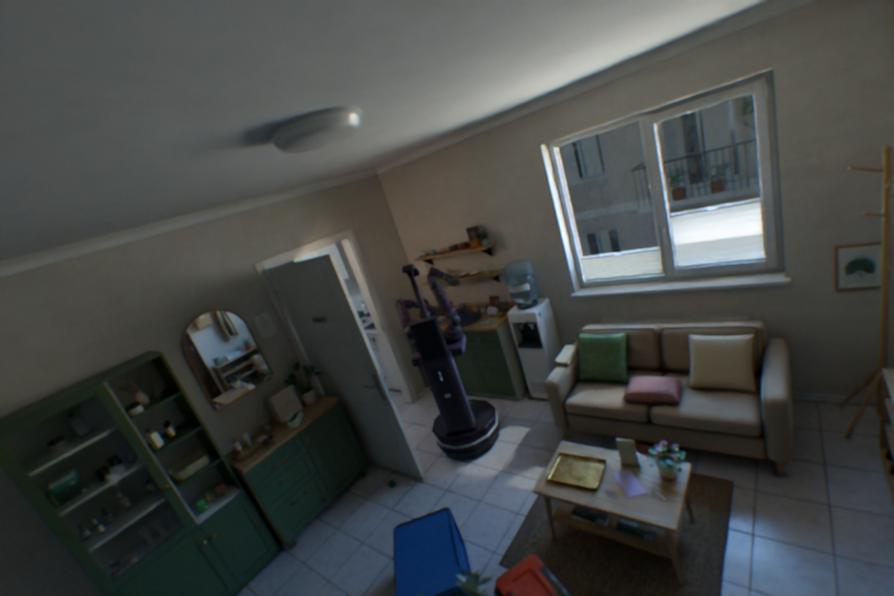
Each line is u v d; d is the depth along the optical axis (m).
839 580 1.859
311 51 0.913
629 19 1.578
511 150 3.458
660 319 3.239
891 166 2.030
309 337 3.529
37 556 2.350
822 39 2.148
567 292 3.737
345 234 4.112
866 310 2.532
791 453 2.328
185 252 3.016
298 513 3.173
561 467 2.504
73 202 1.517
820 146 2.337
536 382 3.943
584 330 3.399
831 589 1.838
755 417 2.393
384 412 3.328
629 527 2.258
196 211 2.973
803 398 2.940
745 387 2.570
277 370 3.525
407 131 2.593
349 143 2.310
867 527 2.027
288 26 0.767
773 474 2.470
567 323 3.880
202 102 0.992
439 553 2.328
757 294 2.848
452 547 2.339
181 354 2.970
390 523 3.096
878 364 2.415
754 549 2.109
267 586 2.890
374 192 4.437
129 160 1.248
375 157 3.449
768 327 2.896
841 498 2.206
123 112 0.895
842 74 2.161
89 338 2.578
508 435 3.651
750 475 2.514
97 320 2.612
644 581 2.130
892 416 2.078
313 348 3.574
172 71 0.788
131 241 2.759
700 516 2.365
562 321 3.904
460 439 3.417
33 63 0.609
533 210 3.582
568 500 2.261
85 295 2.571
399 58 1.158
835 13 2.077
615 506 2.127
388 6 0.821
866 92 2.137
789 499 2.295
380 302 4.442
